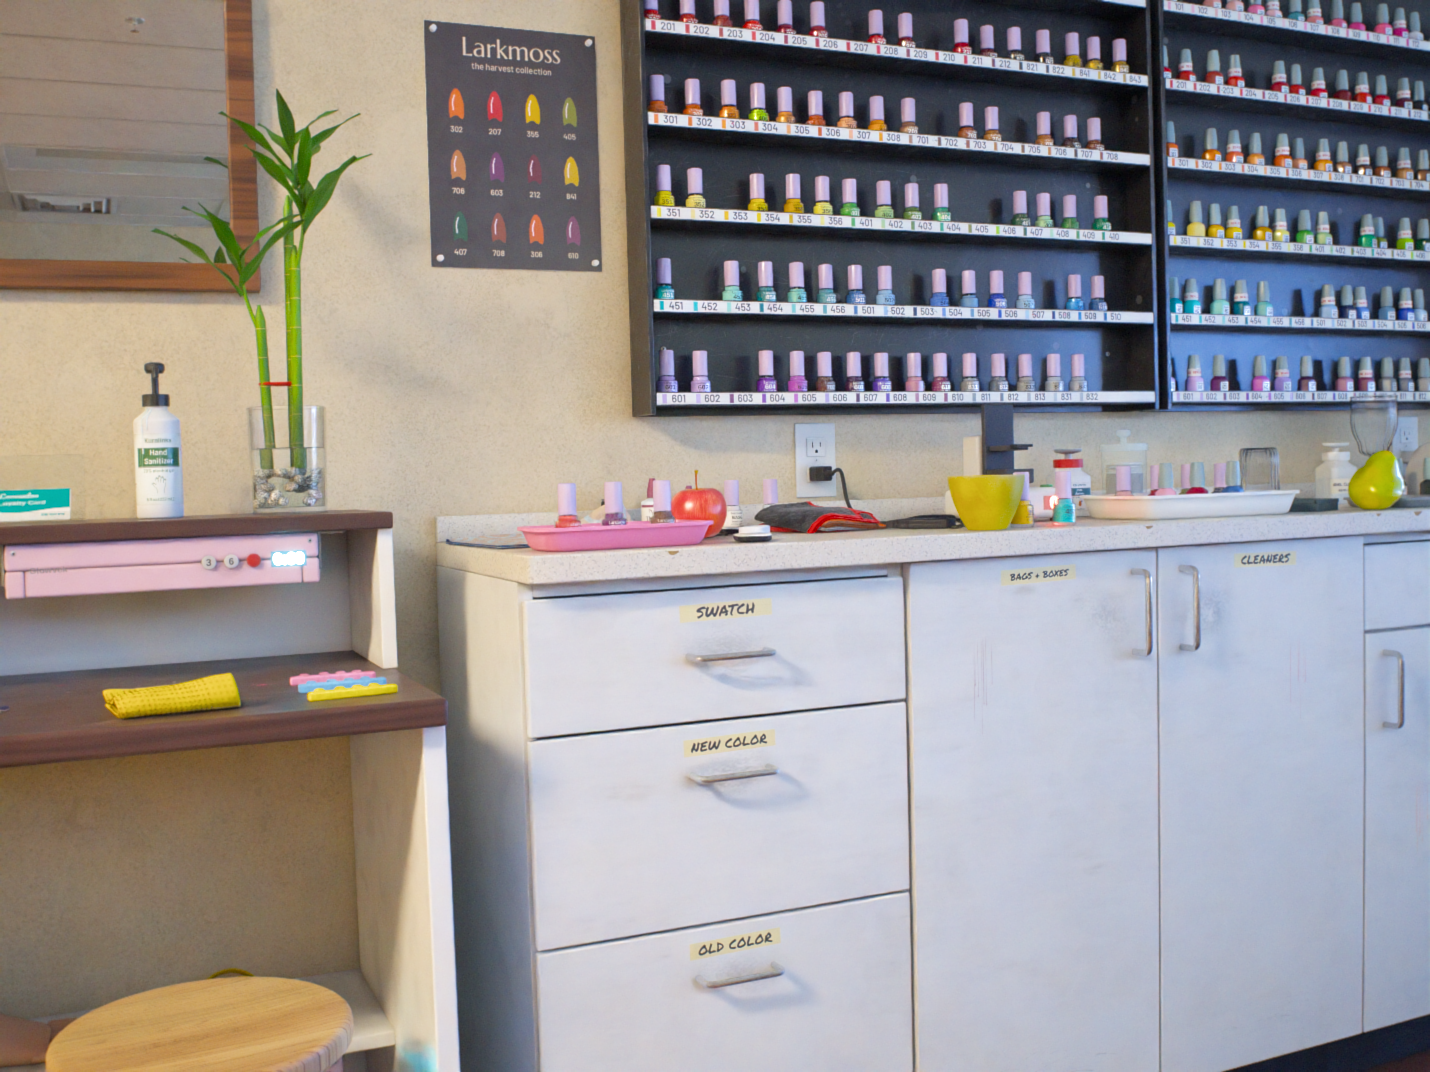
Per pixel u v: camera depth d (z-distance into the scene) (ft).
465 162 6.361
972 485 5.872
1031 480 6.728
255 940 6.099
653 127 6.504
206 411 5.954
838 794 5.662
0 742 4.199
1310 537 6.696
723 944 5.475
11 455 5.655
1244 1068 6.889
